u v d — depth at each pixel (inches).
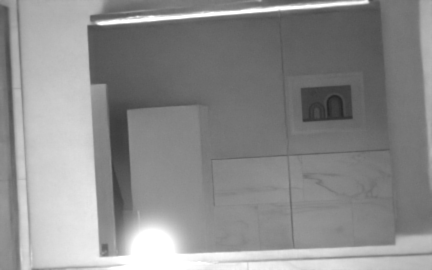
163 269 120.42
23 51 124.40
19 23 124.18
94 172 122.54
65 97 123.35
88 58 122.93
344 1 110.63
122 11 122.29
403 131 116.18
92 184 122.56
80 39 123.15
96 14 115.32
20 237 122.90
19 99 123.96
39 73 123.99
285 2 111.48
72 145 123.09
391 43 116.60
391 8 116.67
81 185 122.80
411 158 115.97
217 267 119.28
